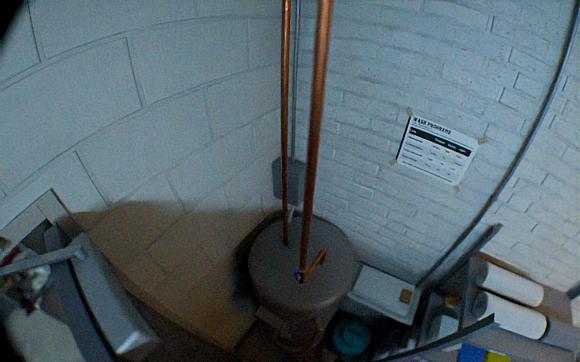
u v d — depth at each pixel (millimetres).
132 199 515
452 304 934
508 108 500
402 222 999
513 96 468
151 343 220
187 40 472
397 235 1062
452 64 540
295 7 681
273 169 1127
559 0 214
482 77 503
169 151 581
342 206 1158
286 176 768
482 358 705
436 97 630
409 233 1010
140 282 610
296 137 1067
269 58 785
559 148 430
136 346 194
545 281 648
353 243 1286
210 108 657
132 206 520
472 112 584
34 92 198
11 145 181
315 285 913
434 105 646
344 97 820
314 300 869
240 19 581
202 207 798
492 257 794
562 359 341
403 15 530
